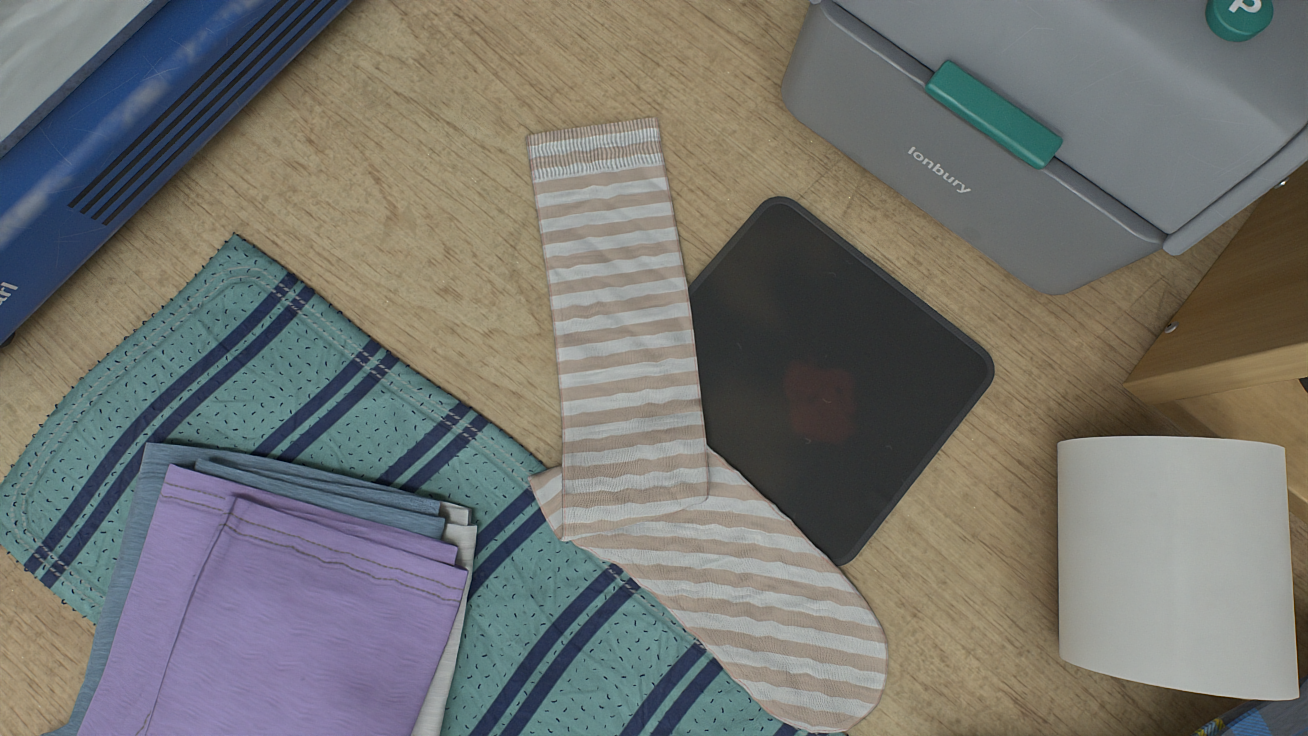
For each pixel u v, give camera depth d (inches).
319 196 16.46
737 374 15.71
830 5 13.15
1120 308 16.14
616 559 15.04
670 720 14.64
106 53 14.18
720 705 14.69
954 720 14.76
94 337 15.93
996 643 15.00
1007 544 15.32
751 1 17.29
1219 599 11.83
